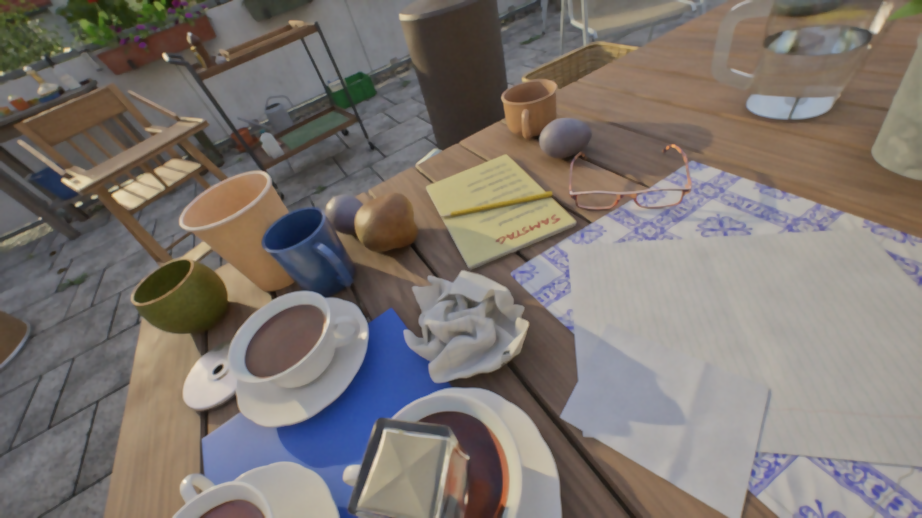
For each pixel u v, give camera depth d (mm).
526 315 371
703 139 502
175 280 492
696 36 747
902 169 376
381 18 3394
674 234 396
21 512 1185
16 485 1266
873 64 526
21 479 1278
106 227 2706
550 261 413
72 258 2470
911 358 261
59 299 2117
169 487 335
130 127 2751
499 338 351
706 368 290
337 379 354
